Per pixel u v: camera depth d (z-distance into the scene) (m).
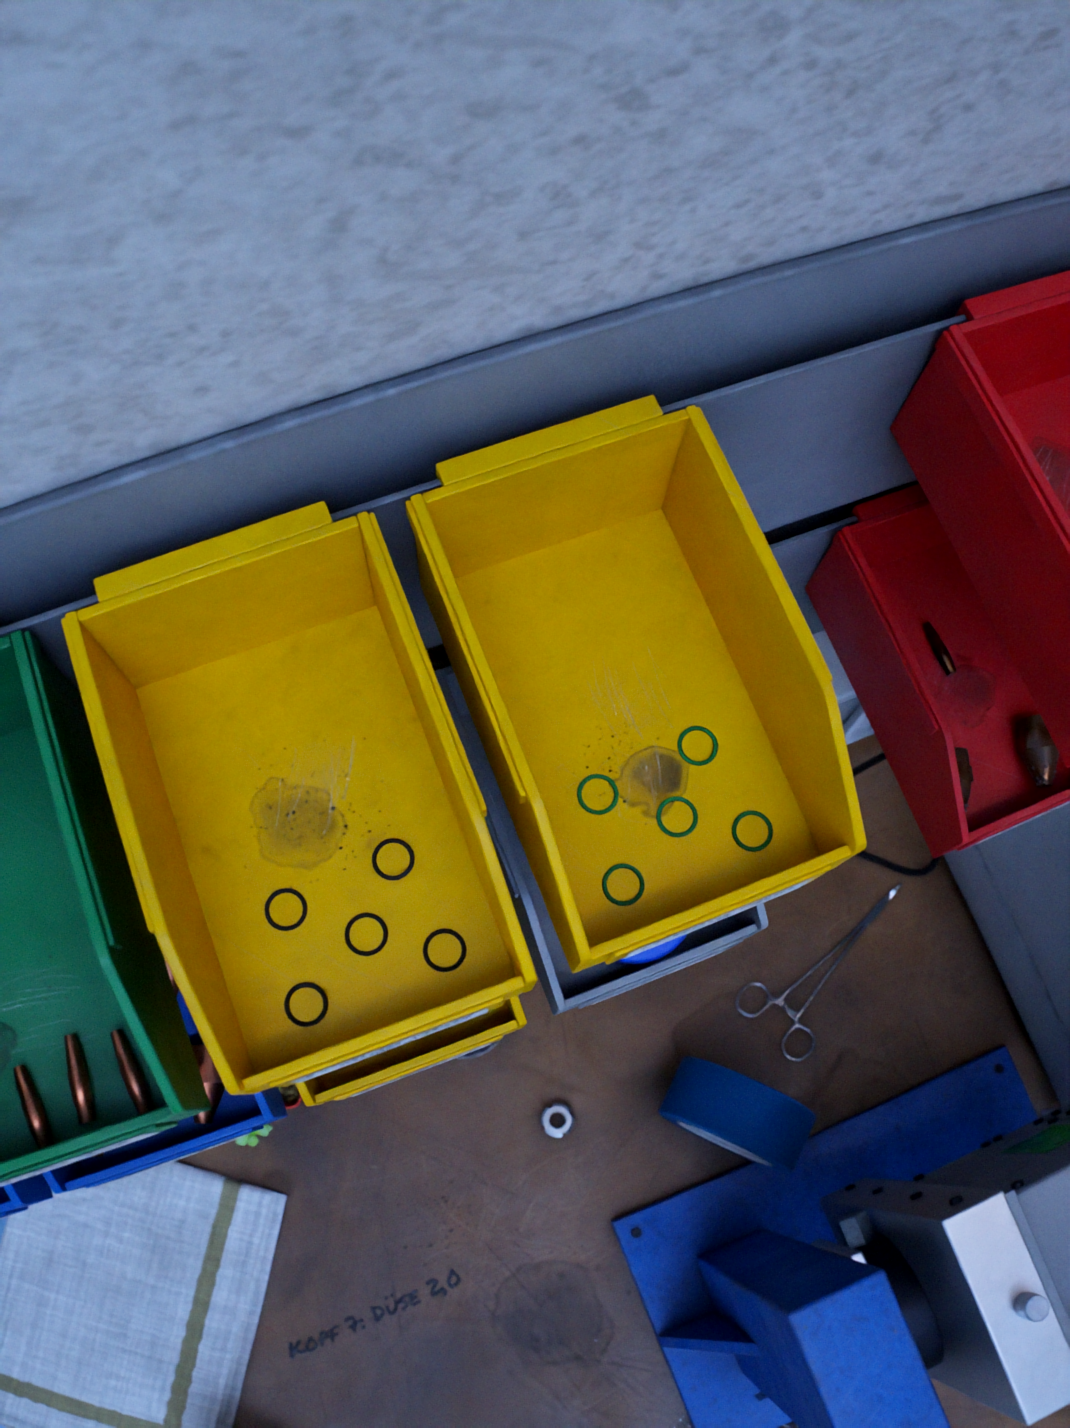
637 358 0.412
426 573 0.436
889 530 0.602
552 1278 0.911
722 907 0.402
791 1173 0.877
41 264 0.281
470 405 0.400
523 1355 0.889
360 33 0.256
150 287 0.303
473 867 0.435
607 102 0.304
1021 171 0.399
